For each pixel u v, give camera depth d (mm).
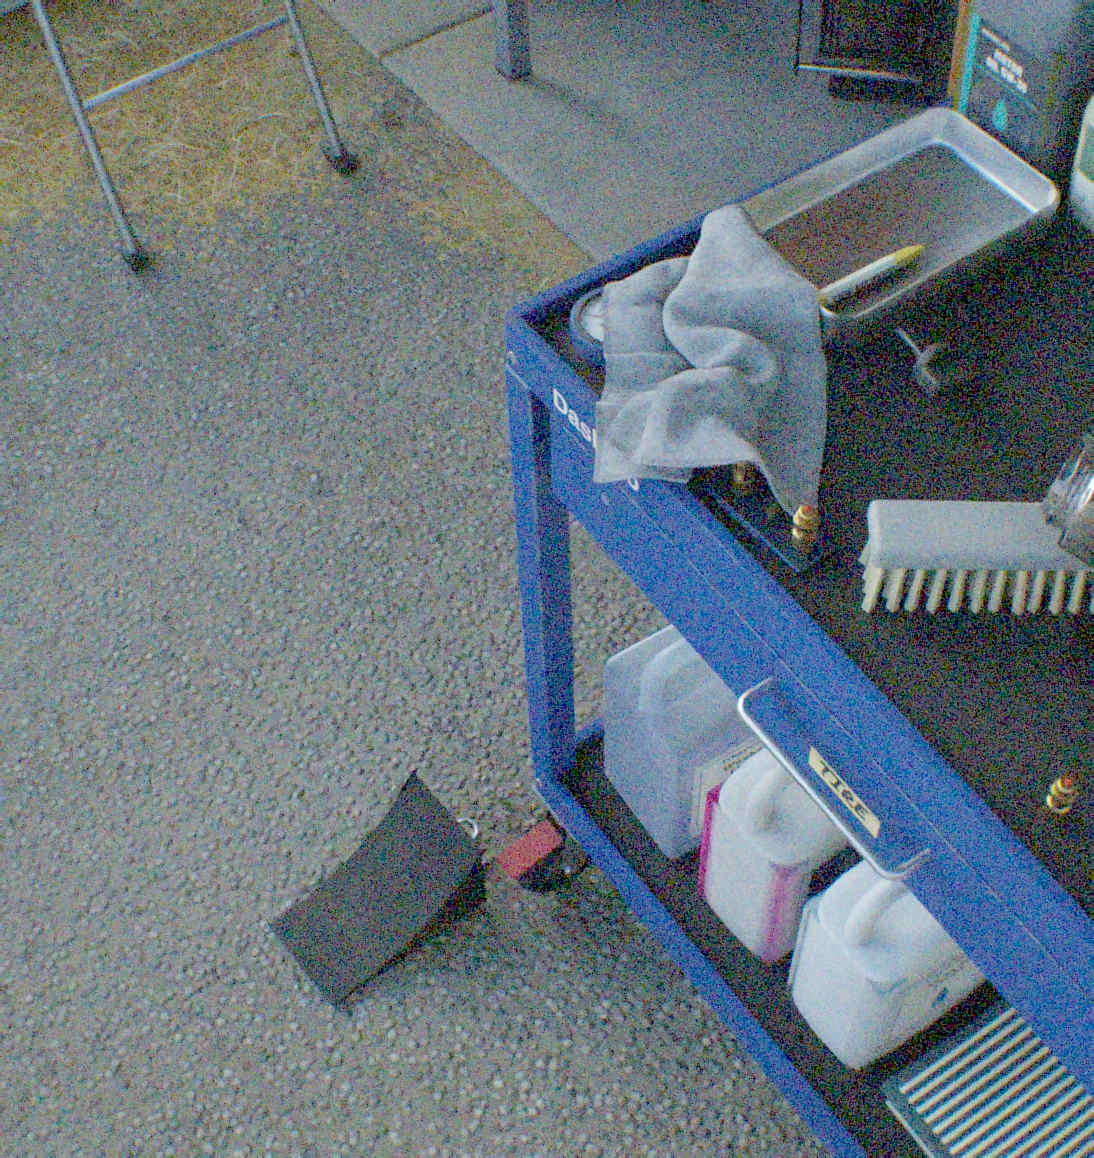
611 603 2140
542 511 1437
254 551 2209
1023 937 1052
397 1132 1755
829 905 1467
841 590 1149
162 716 2066
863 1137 1546
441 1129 1755
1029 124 1321
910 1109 1517
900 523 1100
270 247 2536
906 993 1459
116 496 2276
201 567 2198
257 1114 1772
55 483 2292
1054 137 1323
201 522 2242
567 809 1759
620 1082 1778
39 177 2661
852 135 2634
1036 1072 1528
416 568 2183
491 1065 1793
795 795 1525
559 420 1302
